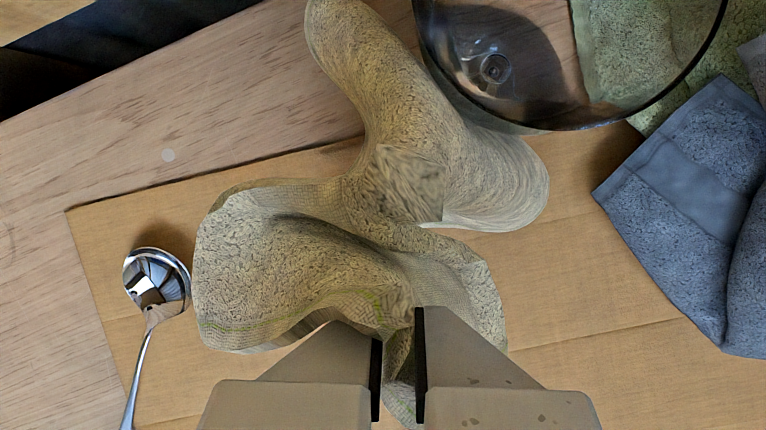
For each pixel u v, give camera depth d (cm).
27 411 33.5
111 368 32.6
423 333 10.4
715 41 23.5
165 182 30.5
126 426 32.2
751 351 25.9
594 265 29.2
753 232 23.2
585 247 29.0
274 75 29.1
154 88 29.6
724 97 23.8
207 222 13.3
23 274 32.0
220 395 8.1
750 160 24.1
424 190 10.5
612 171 28.3
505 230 27.5
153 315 31.0
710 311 27.3
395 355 10.1
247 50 29.0
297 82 29.1
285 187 12.1
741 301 24.5
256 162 29.9
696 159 24.9
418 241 12.3
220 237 13.4
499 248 29.4
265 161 29.5
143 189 30.6
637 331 29.6
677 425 30.3
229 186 29.8
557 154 28.3
